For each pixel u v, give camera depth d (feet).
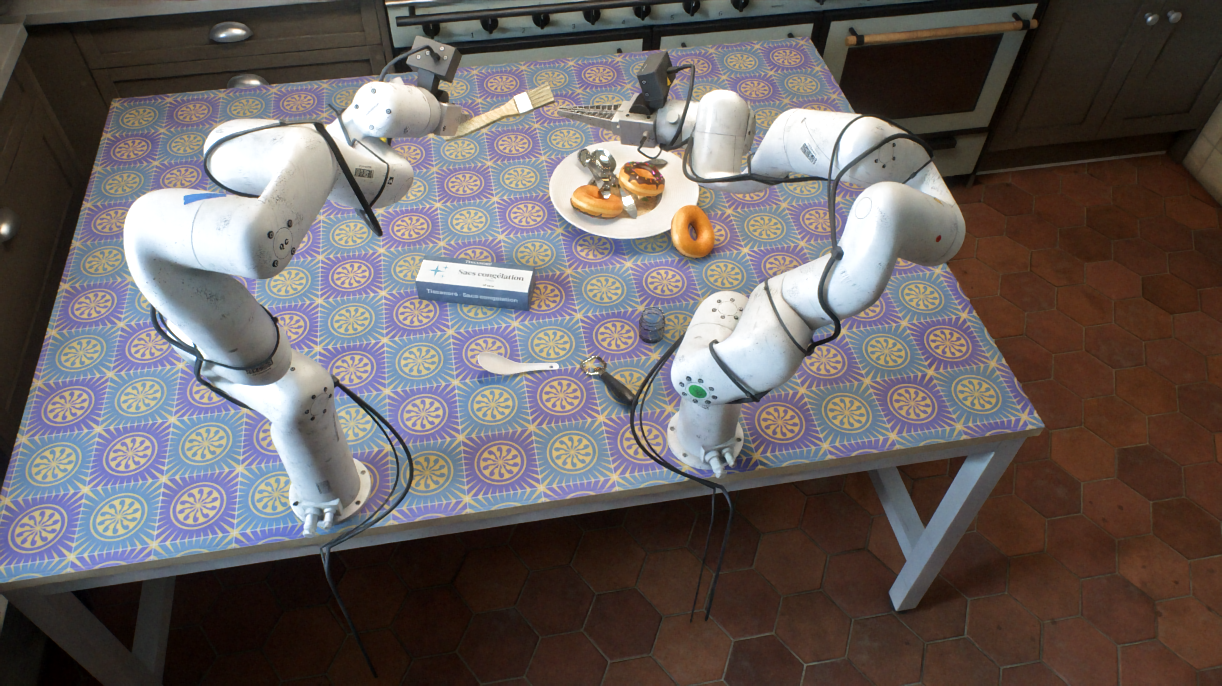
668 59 4.589
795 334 3.727
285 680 6.515
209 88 7.609
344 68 7.690
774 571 7.089
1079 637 6.770
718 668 6.589
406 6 7.247
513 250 5.851
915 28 8.221
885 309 5.548
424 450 4.849
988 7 8.180
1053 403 8.182
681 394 4.096
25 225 6.624
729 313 4.110
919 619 6.850
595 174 5.998
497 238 5.923
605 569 7.087
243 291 3.404
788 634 6.762
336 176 3.816
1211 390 8.297
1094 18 8.691
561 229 5.985
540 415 5.006
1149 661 6.655
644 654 6.659
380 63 7.686
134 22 7.052
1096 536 7.319
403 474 4.751
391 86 4.066
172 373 5.171
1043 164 10.338
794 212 6.117
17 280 6.403
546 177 6.329
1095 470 7.726
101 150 6.475
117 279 5.648
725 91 4.316
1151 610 6.911
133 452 4.823
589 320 5.465
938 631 6.790
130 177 6.285
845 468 5.015
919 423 4.996
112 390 5.088
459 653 6.649
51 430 4.909
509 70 7.178
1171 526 7.384
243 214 3.065
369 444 4.870
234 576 7.018
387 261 5.775
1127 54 9.065
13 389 6.121
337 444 4.262
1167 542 7.290
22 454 4.808
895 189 3.432
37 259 6.739
